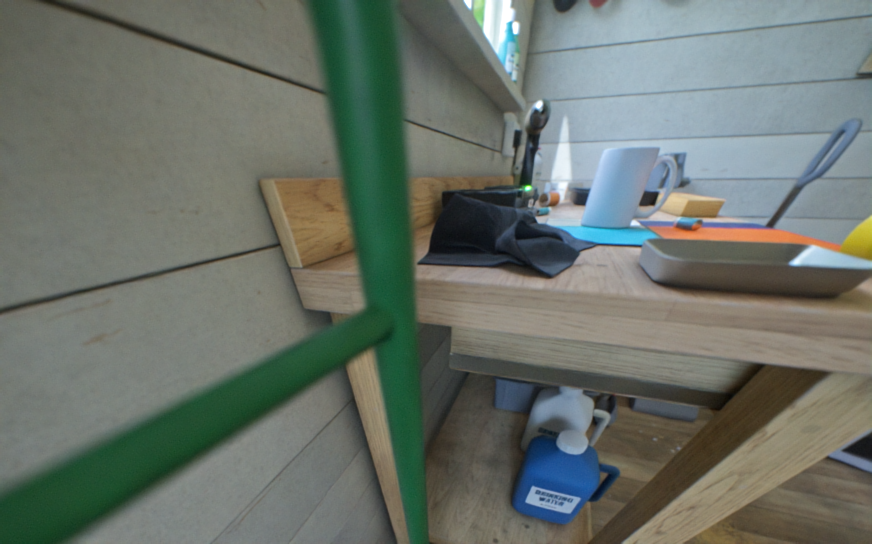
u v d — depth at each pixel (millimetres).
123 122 164
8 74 129
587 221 469
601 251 339
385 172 89
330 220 307
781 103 951
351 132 82
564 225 495
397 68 77
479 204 291
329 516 489
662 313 217
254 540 338
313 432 394
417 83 431
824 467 1220
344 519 545
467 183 698
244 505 312
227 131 214
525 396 1060
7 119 131
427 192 507
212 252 224
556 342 363
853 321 187
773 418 270
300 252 280
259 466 319
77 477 54
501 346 391
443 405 1106
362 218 98
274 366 84
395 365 141
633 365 353
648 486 455
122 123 164
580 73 1034
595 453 684
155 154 180
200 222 211
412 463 203
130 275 182
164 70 175
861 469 1210
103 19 151
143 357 199
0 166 132
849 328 190
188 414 68
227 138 215
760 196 1104
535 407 837
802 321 195
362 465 563
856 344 195
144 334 196
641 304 217
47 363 159
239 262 245
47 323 156
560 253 287
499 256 313
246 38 211
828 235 1120
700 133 1044
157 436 63
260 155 240
